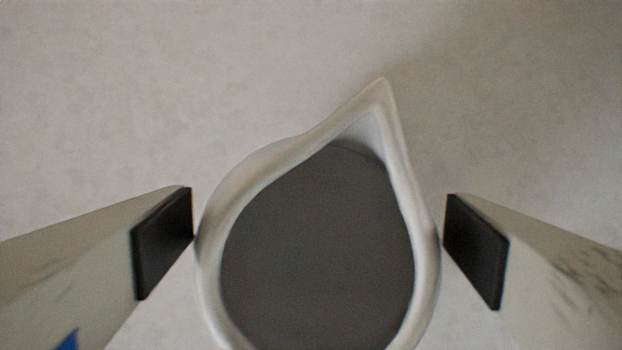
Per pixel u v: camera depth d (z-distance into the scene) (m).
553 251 0.065
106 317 0.067
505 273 0.075
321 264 0.143
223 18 0.155
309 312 0.140
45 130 0.152
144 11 0.156
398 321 0.122
